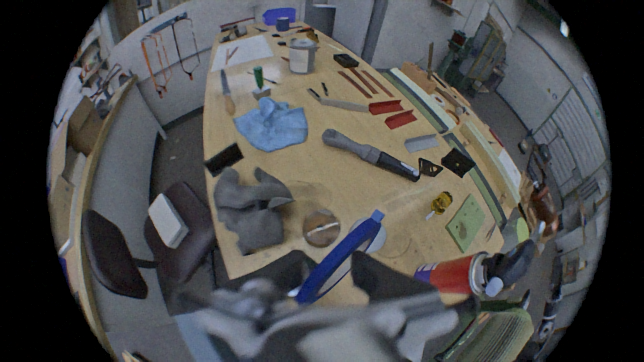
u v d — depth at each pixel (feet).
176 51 2.784
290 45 1.597
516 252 0.371
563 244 3.222
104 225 0.834
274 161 1.293
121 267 0.776
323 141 1.352
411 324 0.195
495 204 1.536
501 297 3.011
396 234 1.132
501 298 2.992
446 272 0.702
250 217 0.857
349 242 0.435
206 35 3.002
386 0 3.986
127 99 2.073
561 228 4.722
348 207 1.190
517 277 0.309
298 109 1.476
